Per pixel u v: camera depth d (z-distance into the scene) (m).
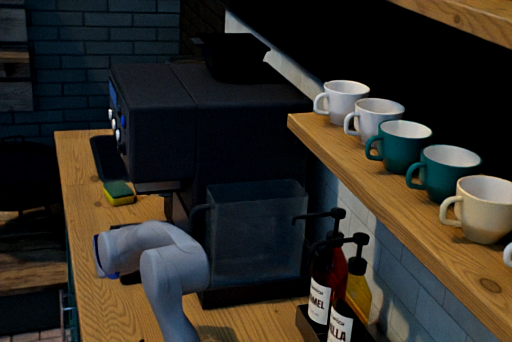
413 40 1.279
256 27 2.145
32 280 2.770
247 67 1.738
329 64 1.639
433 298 1.256
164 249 0.838
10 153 3.081
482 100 1.098
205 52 2.791
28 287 2.730
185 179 1.506
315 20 1.703
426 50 1.213
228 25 2.408
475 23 0.749
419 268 1.293
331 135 1.215
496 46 1.060
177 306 0.833
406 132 1.112
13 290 2.715
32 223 3.187
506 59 1.040
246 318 1.493
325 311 1.388
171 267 0.819
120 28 3.142
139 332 1.427
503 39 0.708
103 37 3.134
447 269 0.830
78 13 3.059
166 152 1.462
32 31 3.031
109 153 2.428
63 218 3.248
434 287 1.249
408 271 1.332
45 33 3.051
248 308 1.527
